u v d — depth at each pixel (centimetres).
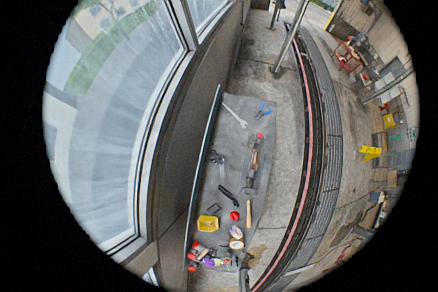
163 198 41.3
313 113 172.8
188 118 68.0
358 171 119.0
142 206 27.0
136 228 19.8
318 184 122.1
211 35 71.5
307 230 90.3
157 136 39.5
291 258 58.9
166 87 47.3
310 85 196.0
